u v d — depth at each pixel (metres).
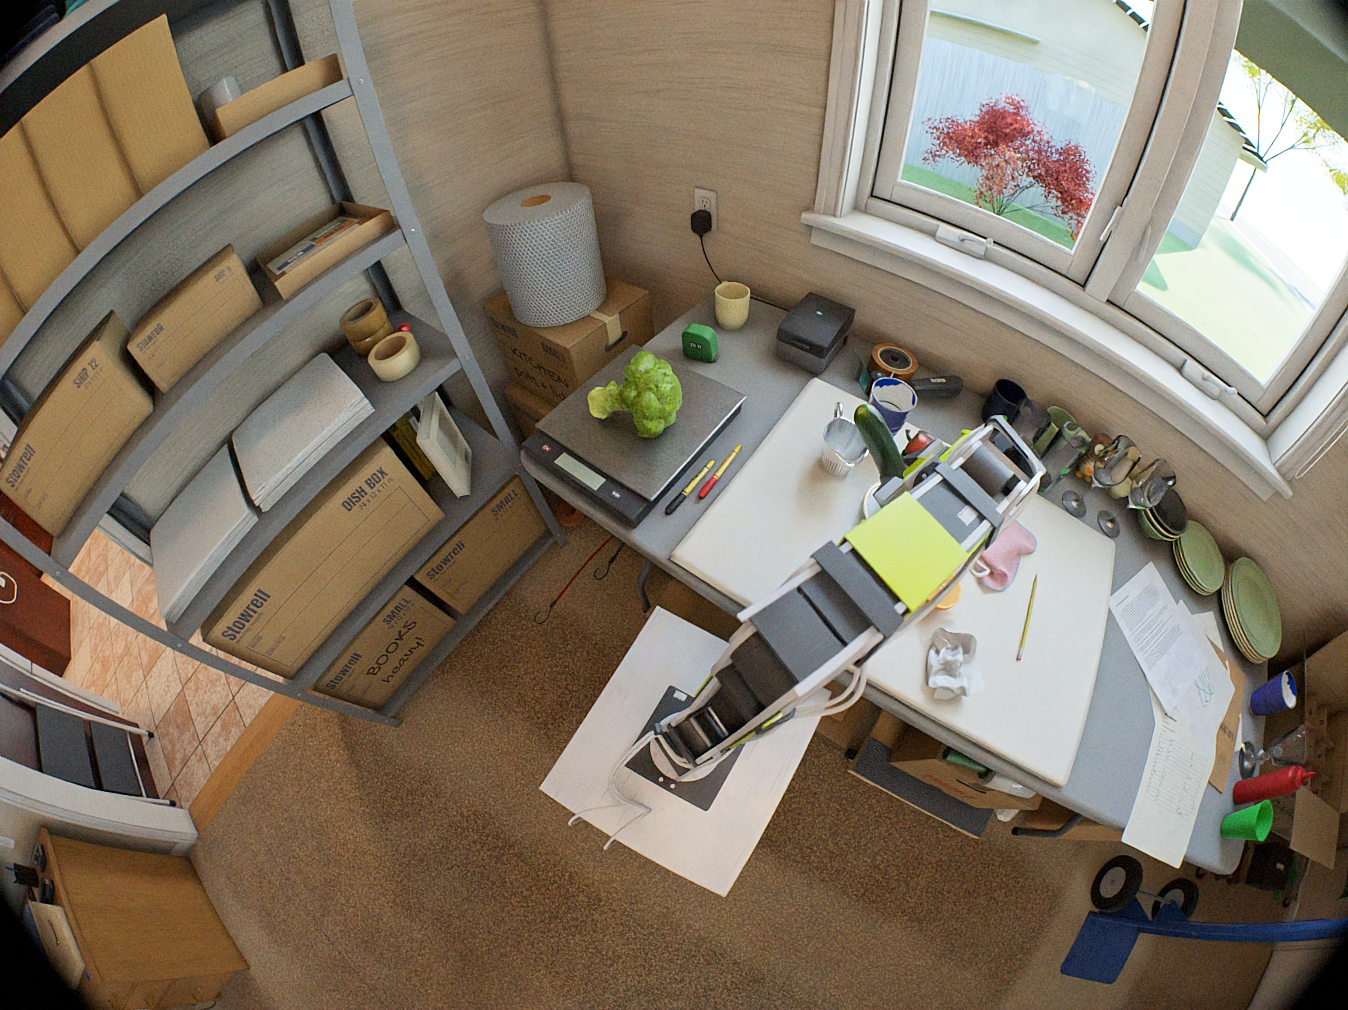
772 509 0.767
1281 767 0.325
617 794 0.502
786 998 0.701
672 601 1.371
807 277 1.048
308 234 0.689
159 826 0.592
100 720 0.667
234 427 0.751
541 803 1.074
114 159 0.172
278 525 0.641
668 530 0.767
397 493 0.908
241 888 0.687
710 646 0.689
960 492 0.329
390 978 0.647
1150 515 0.651
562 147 1.153
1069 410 0.808
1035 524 0.721
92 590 0.302
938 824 0.976
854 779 1.092
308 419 0.720
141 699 1.023
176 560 0.534
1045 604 0.629
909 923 0.802
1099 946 0.556
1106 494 0.767
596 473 0.795
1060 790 0.457
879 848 0.960
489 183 1.040
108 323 0.318
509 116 0.955
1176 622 0.572
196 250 0.504
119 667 1.079
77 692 0.656
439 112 0.798
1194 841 0.311
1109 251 0.594
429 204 0.934
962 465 0.356
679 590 1.392
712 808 0.543
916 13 0.519
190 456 0.664
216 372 0.444
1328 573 0.366
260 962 0.511
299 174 0.619
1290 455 0.404
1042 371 0.803
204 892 0.599
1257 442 0.490
